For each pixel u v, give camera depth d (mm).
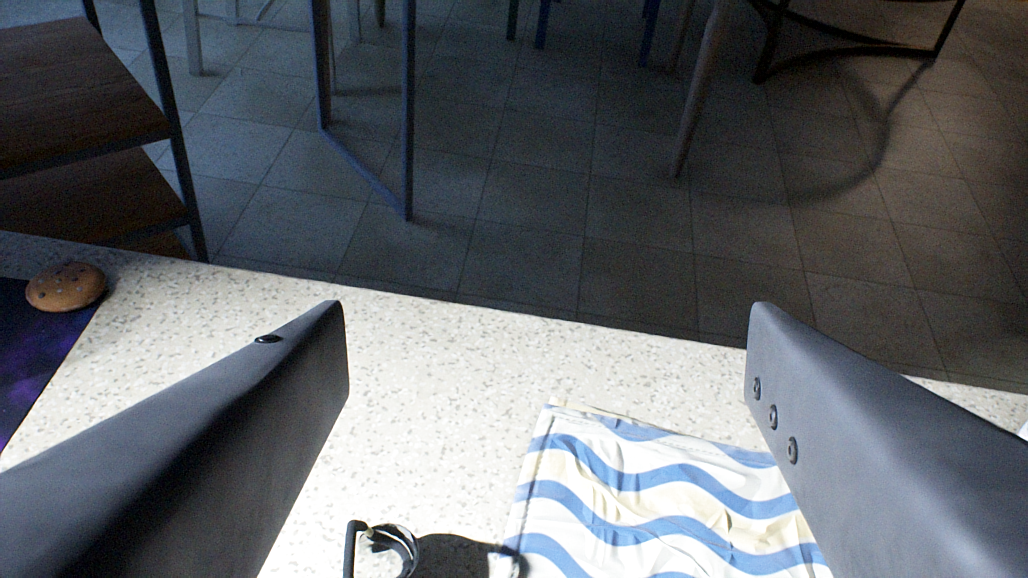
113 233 1681
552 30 3154
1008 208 2555
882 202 2508
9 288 631
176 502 81
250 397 103
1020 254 2381
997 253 2373
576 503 539
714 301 2090
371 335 635
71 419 551
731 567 517
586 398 611
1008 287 2260
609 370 635
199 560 85
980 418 94
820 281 2195
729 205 2413
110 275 654
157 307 634
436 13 3157
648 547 521
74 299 618
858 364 110
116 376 581
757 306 139
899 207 2497
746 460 578
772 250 2274
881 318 2109
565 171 2455
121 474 81
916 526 79
